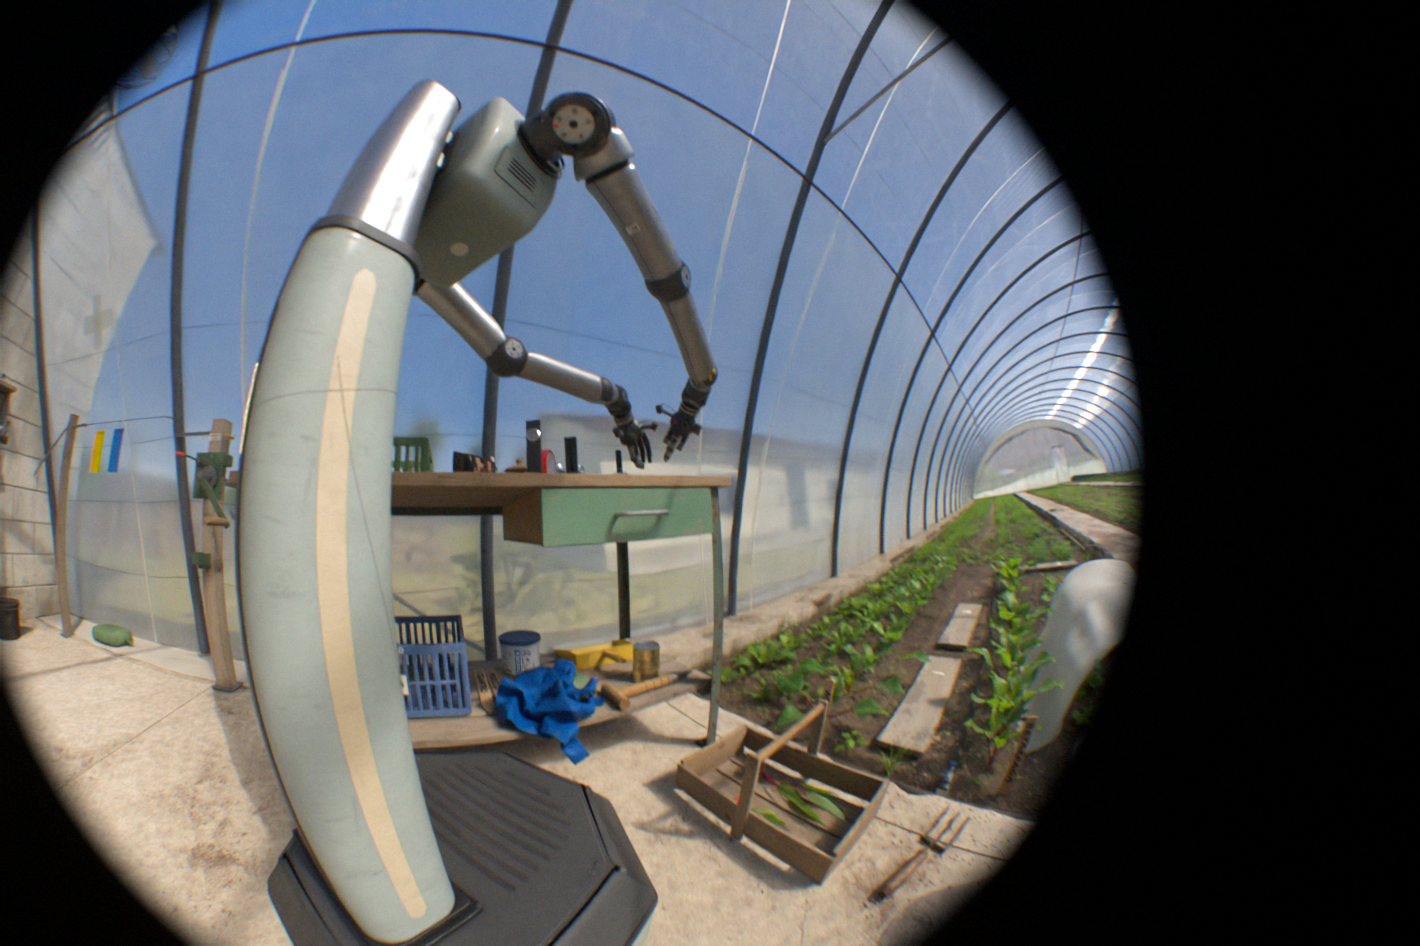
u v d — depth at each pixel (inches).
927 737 16.28
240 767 17.33
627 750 30.81
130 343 27.31
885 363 87.07
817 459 89.49
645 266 21.60
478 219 15.40
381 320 8.71
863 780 13.08
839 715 29.92
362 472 8.01
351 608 7.20
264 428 6.21
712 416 70.91
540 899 7.26
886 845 6.89
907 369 93.70
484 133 12.23
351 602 7.23
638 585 69.93
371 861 4.95
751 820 14.37
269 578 5.78
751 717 37.39
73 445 23.73
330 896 4.96
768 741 23.55
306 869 5.98
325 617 6.57
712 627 71.57
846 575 94.14
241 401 41.39
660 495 30.04
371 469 8.27
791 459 83.89
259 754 20.75
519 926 5.71
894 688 26.37
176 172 17.33
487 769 17.43
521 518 34.30
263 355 7.34
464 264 19.03
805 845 9.71
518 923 5.87
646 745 31.31
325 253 7.15
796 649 56.42
